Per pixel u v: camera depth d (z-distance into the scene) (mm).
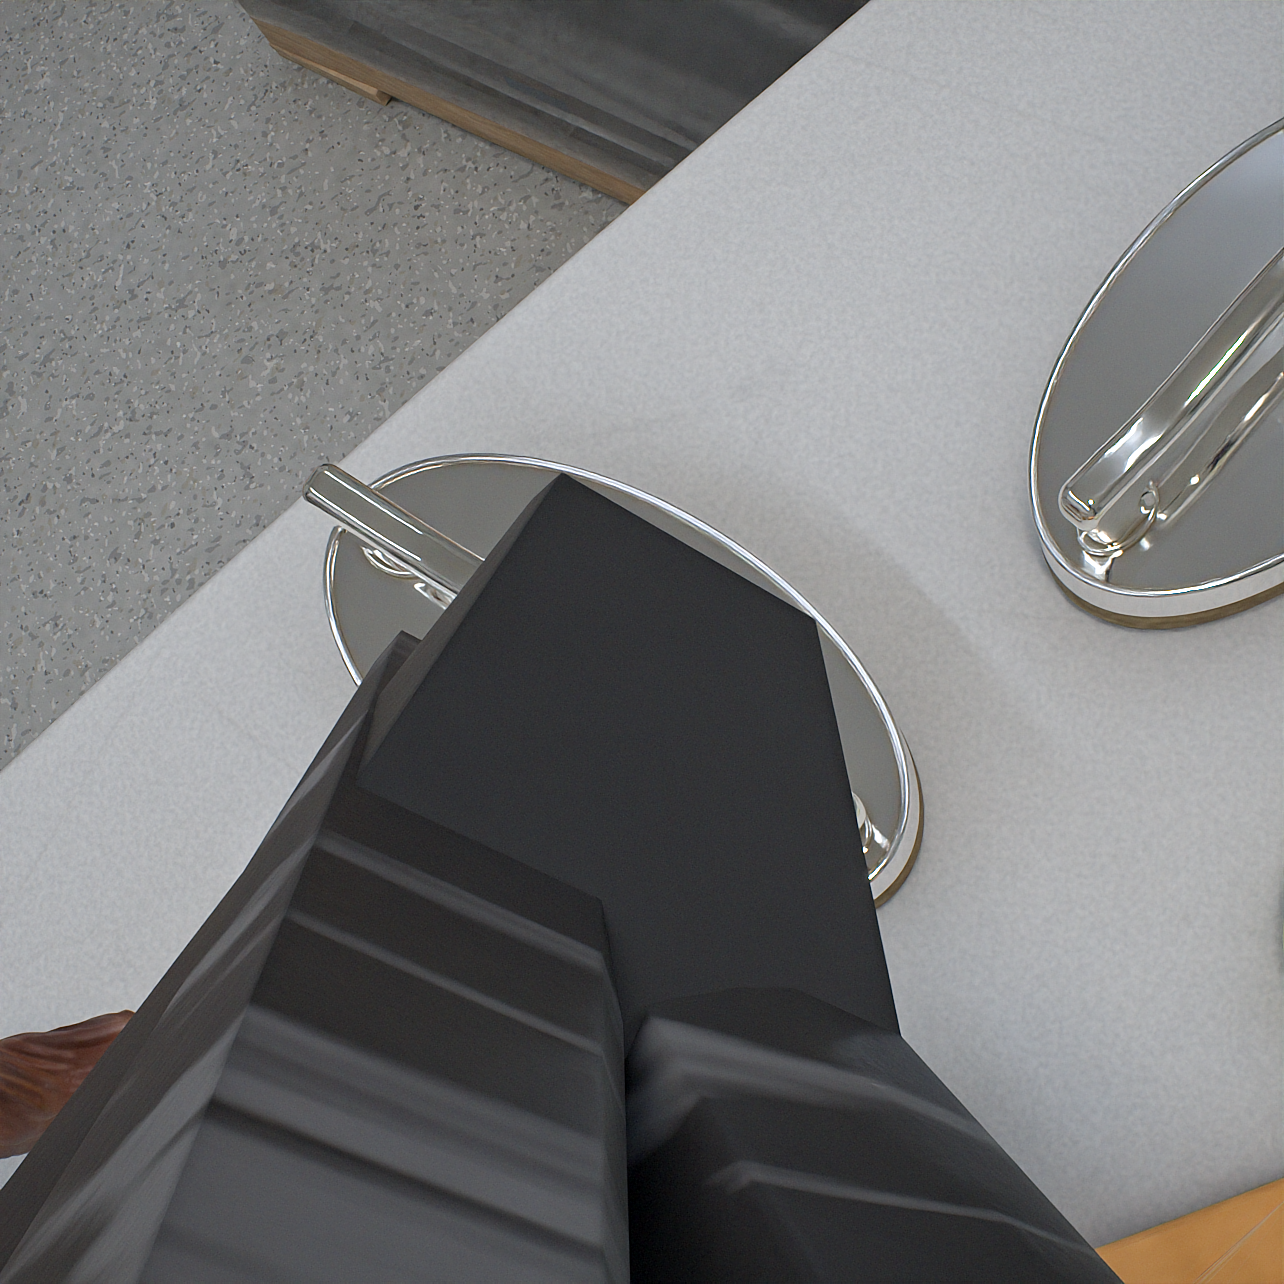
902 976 427
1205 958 413
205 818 471
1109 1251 378
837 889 65
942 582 447
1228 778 422
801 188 479
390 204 1564
